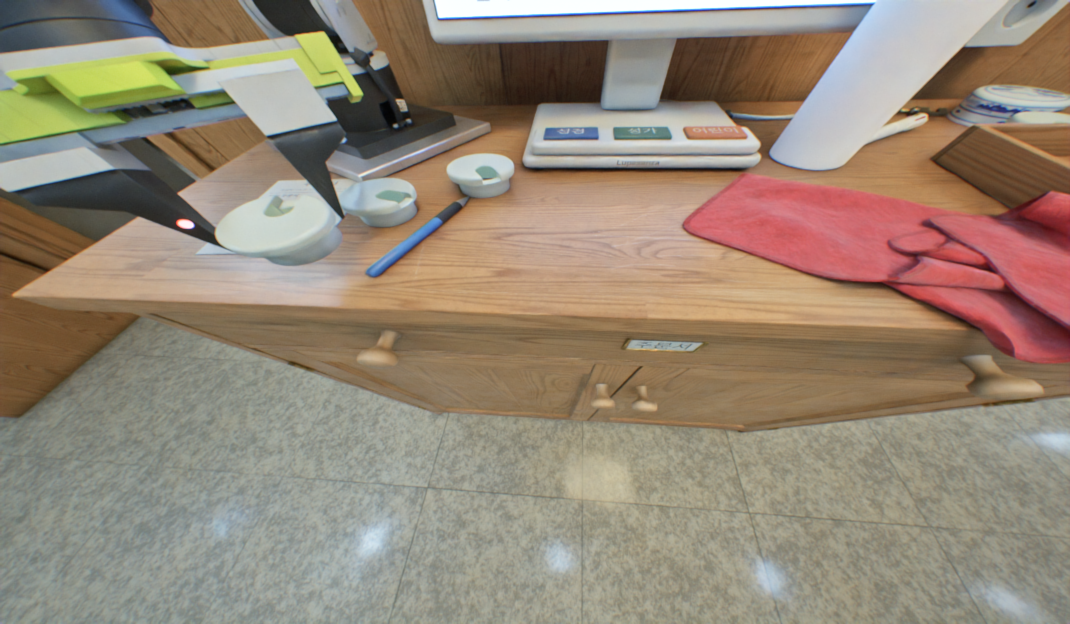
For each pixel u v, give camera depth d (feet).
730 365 1.049
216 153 1.954
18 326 3.412
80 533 2.723
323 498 2.837
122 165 0.474
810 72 1.359
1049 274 0.612
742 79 1.400
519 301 0.678
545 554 2.523
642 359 1.041
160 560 2.580
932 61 0.724
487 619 2.289
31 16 0.350
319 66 0.520
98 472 3.048
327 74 0.534
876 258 0.695
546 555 2.518
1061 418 3.079
